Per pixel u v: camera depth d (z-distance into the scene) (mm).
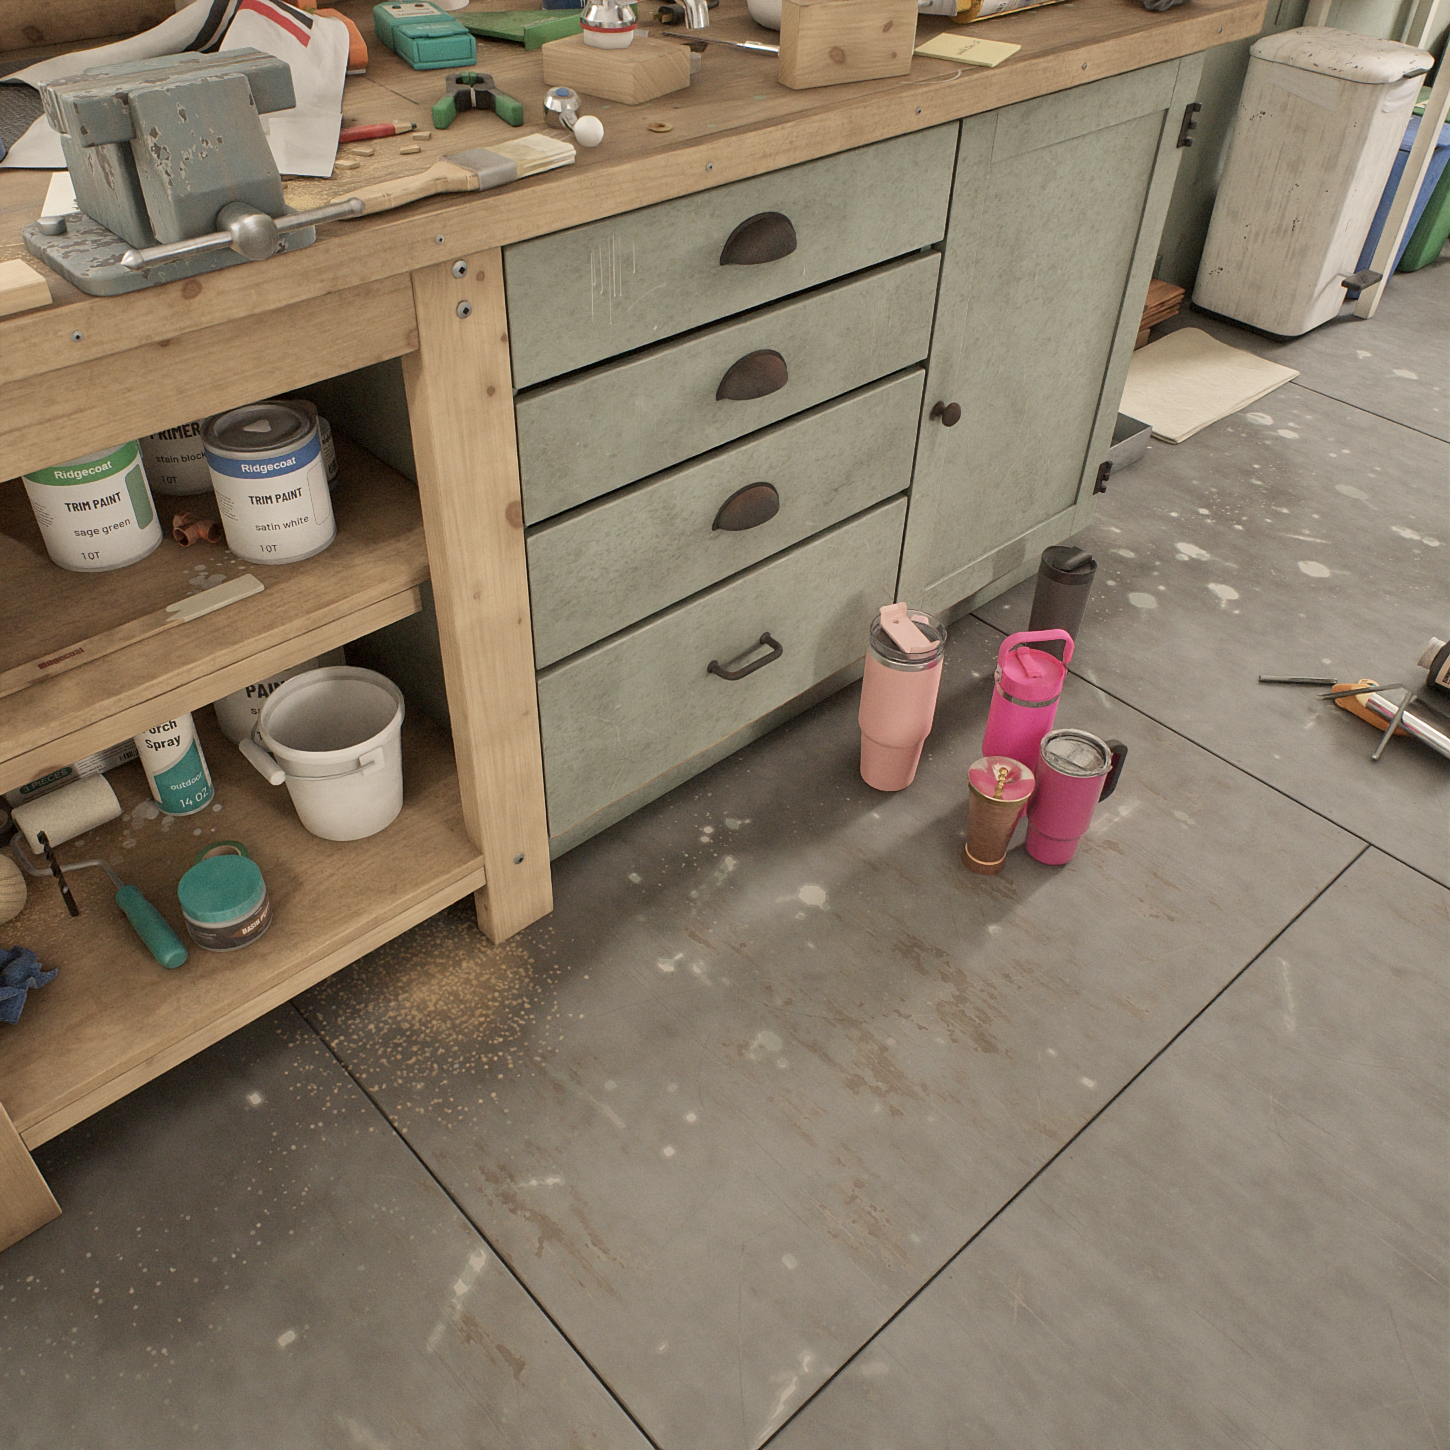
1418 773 1908
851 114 1251
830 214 1373
